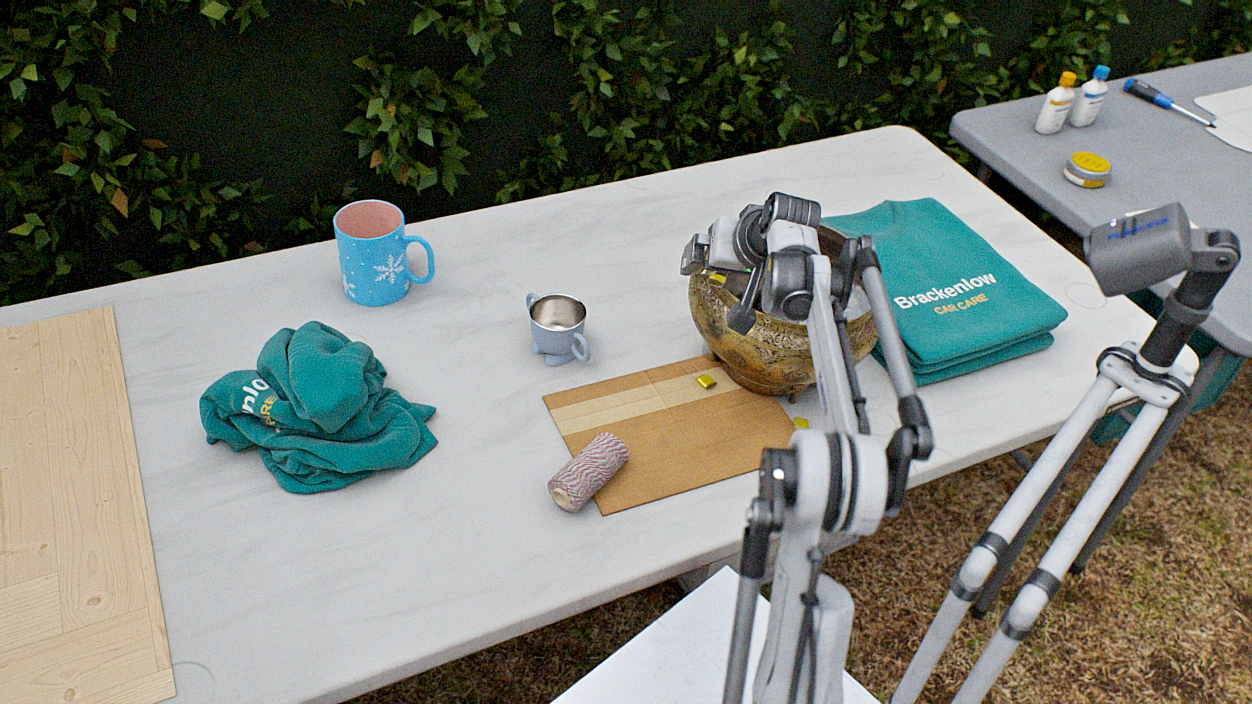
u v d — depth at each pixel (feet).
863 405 2.358
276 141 5.516
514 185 6.126
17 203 5.108
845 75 7.118
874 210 5.254
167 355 4.303
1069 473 7.497
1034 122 6.461
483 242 5.068
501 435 4.105
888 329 2.416
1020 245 5.408
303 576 3.539
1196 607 6.667
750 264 3.282
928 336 4.469
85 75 4.776
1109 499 2.542
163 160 5.221
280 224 5.870
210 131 5.312
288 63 5.258
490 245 5.054
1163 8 8.229
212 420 3.818
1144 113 6.671
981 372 4.617
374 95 5.597
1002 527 2.484
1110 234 2.591
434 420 4.139
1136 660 6.340
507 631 3.489
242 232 5.793
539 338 4.336
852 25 6.777
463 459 3.995
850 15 6.771
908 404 2.179
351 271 4.513
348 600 3.481
